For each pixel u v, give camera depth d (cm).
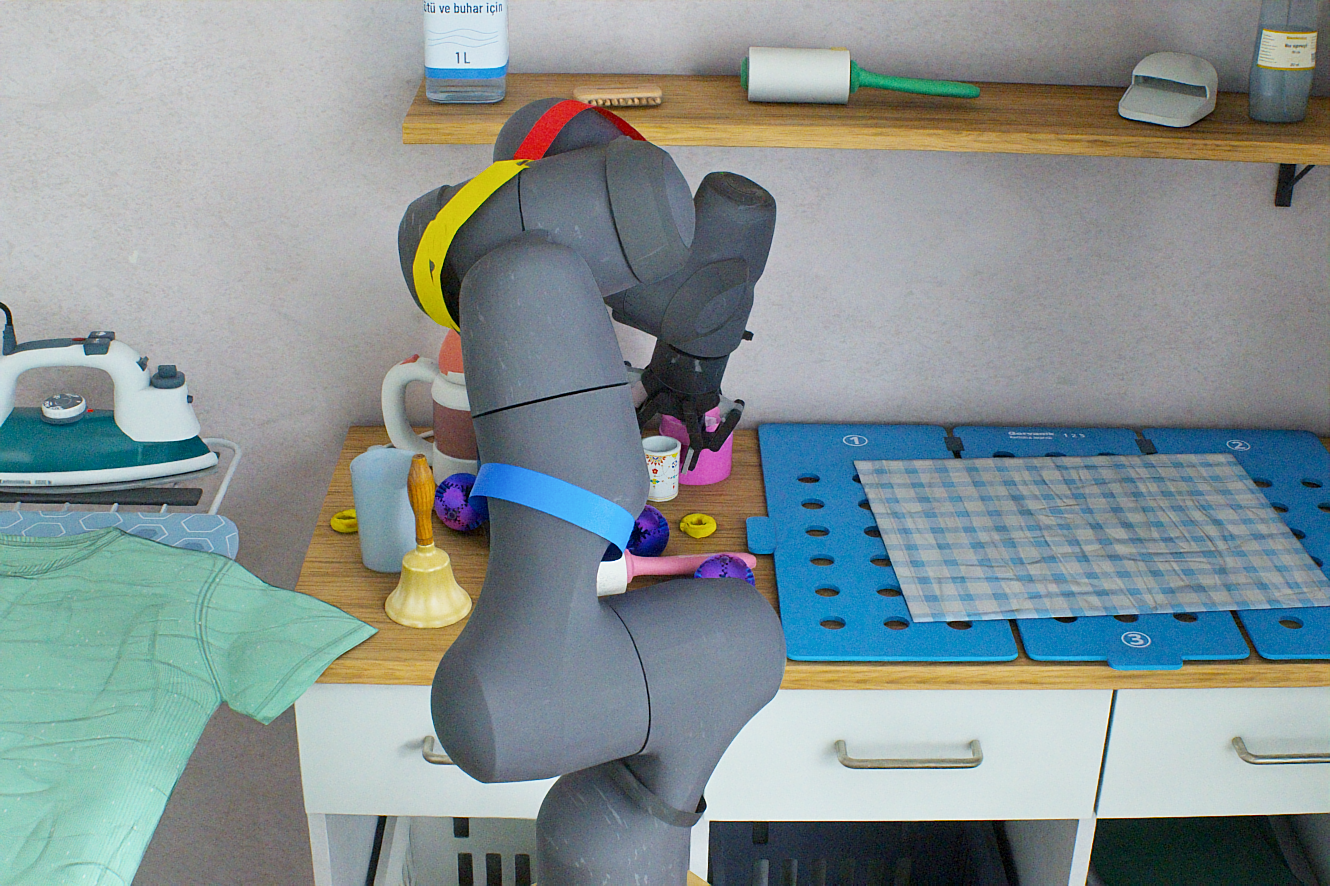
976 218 202.8
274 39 193.8
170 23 192.9
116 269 205.2
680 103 184.8
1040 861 196.1
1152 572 181.1
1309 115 188.2
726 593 127.3
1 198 201.4
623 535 122.8
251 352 209.8
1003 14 192.7
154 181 200.7
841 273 205.7
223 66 195.1
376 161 199.9
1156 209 202.2
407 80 196.0
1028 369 210.7
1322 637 170.2
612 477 122.2
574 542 120.9
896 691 169.9
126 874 139.4
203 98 196.6
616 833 127.2
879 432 210.1
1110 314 207.7
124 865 139.7
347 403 212.6
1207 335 208.8
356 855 198.8
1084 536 187.8
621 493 122.5
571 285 123.1
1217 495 196.5
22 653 164.1
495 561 123.5
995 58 194.8
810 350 209.7
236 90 196.3
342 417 213.4
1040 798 175.5
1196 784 175.0
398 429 198.6
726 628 125.0
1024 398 212.3
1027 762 173.6
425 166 200.2
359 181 200.9
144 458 195.5
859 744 172.5
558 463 121.2
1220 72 195.2
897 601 176.1
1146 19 192.7
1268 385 211.6
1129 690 170.1
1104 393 212.1
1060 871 186.4
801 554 184.3
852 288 206.5
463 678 119.3
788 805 175.6
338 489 197.4
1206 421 213.6
